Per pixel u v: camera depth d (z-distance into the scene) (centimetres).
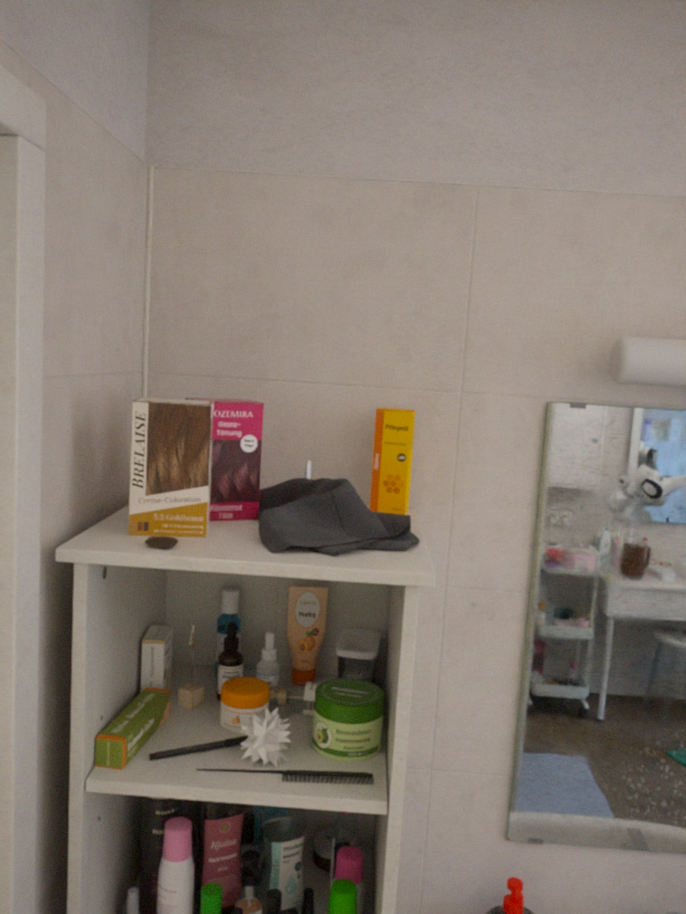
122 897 111.5
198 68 118.0
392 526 102.6
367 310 120.5
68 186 88.8
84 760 91.4
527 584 124.8
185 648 126.6
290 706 113.9
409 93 117.4
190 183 119.1
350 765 98.5
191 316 121.5
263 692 105.8
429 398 121.8
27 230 75.7
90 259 97.1
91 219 96.5
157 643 110.2
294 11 116.6
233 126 118.8
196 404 93.1
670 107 116.4
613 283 118.8
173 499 94.1
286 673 125.6
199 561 86.0
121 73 106.9
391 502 116.6
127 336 113.7
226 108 118.6
